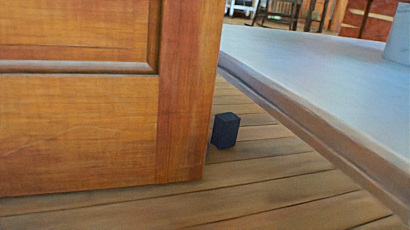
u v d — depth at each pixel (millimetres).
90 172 462
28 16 345
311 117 354
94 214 441
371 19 1946
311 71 521
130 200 484
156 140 480
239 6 4492
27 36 354
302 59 626
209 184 553
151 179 510
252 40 801
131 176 493
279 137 784
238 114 898
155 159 495
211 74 461
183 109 471
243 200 522
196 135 502
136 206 472
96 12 372
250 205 511
